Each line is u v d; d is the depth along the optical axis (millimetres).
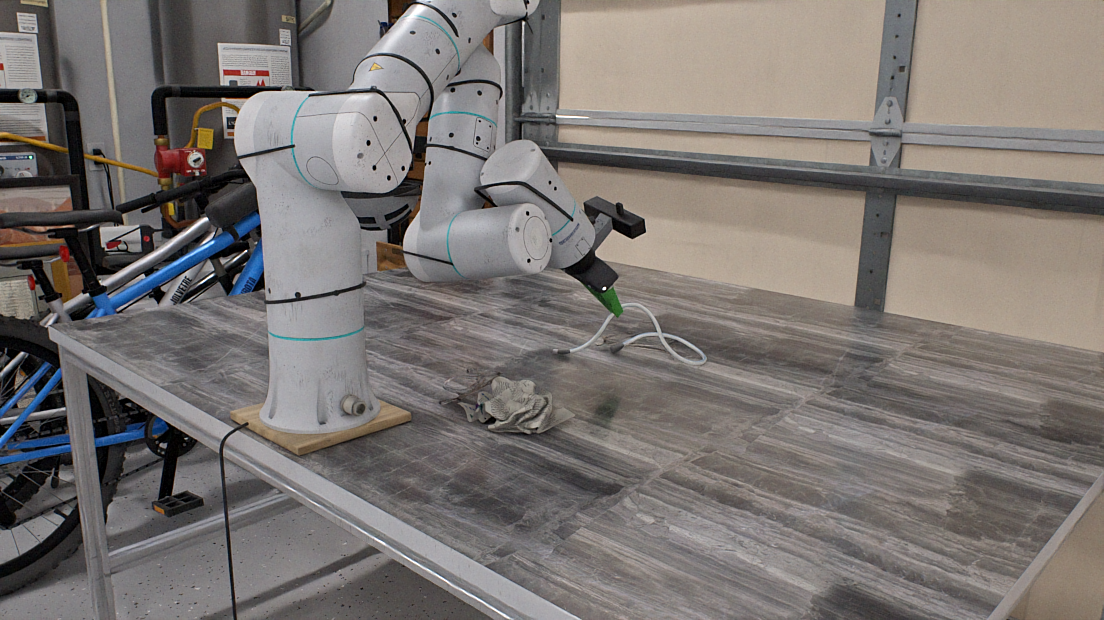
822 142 2120
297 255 1078
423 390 1324
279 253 1083
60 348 1645
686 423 1211
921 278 1998
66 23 3472
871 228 2054
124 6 3608
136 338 1566
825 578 826
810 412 1262
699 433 1176
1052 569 1890
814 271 2191
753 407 1278
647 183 2533
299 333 1103
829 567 846
